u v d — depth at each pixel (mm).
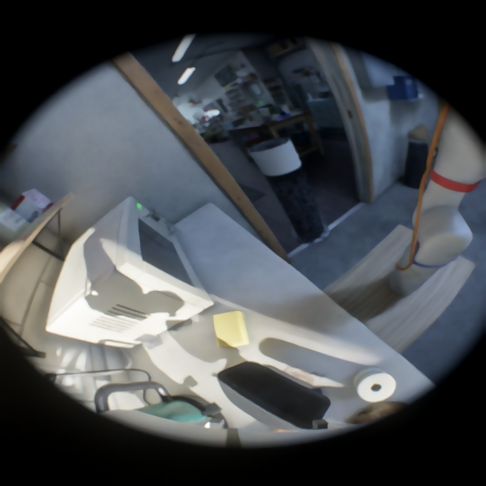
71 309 240
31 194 337
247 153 3024
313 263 1364
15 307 227
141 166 600
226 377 175
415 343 655
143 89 390
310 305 339
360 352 231
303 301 351
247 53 2250
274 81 3006
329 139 2856
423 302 344
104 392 147
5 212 227
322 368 237
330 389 200
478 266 696
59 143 381
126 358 386
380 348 220
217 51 1942
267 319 353
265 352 300
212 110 5735
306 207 1204
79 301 242
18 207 305
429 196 198
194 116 7192
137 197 670
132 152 548
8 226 233
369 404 150
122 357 387
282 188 1082
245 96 3623
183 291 343
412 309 349
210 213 729
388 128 1024
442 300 316
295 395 155
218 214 700
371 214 1429
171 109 490
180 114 518
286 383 183
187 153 650
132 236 343
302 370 247
